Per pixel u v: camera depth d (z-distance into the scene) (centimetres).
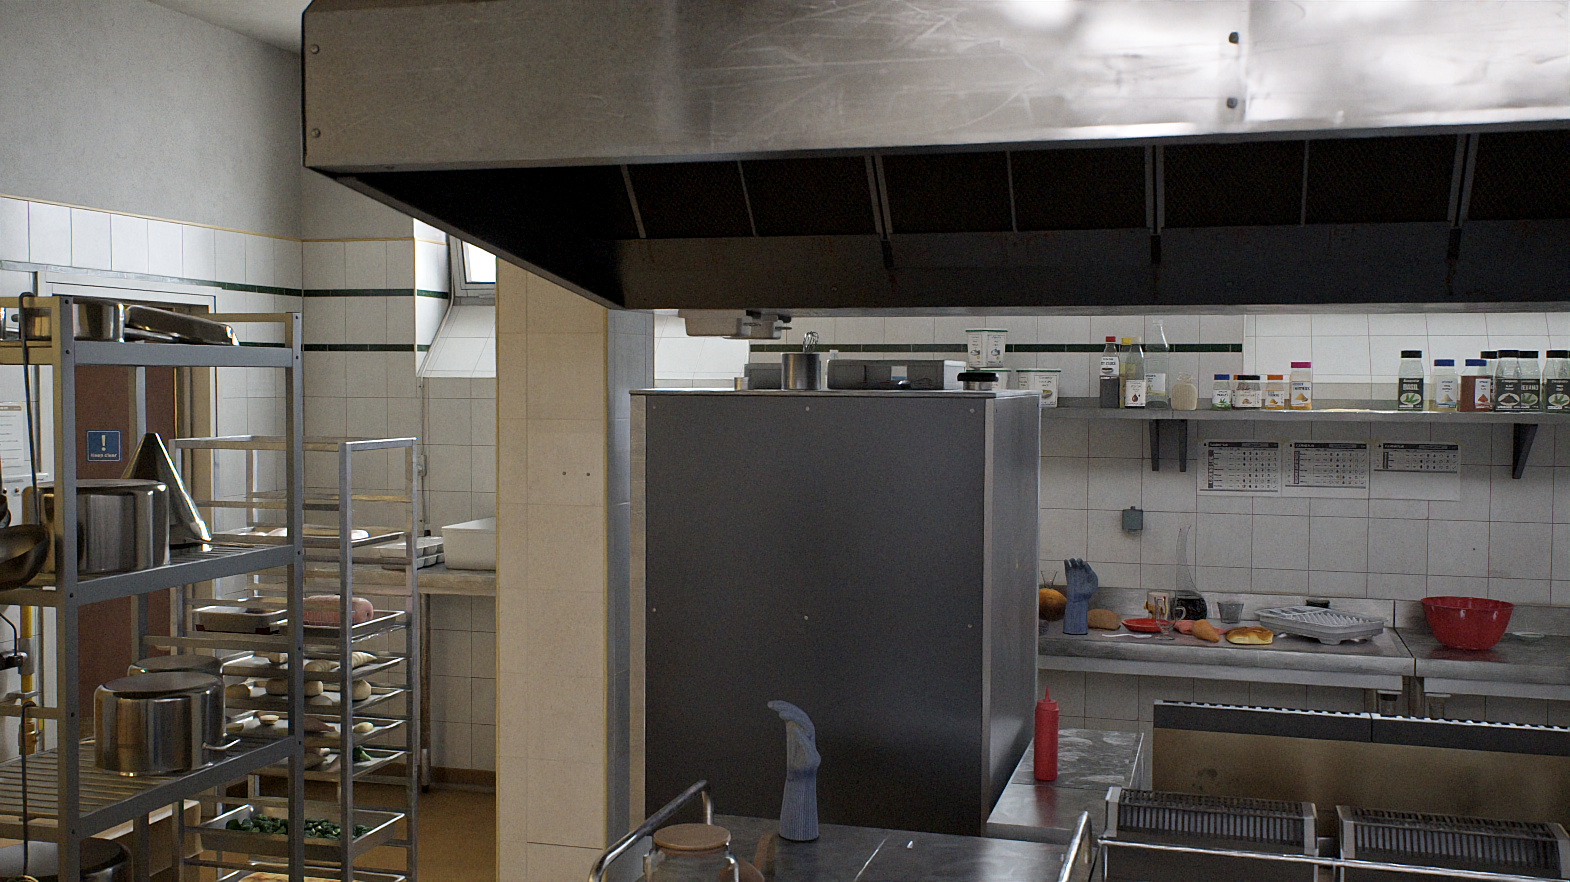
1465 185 264.7
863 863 287.0
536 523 365.3
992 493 338.3
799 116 198.5
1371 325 585.4
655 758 362.9
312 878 477.1
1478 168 262.4
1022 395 380.2
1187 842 275.9
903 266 301.0
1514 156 259.6
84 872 364.3
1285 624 537.3
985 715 340.8
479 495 668.4
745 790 357.1
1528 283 275.3
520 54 208.8
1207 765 301.8
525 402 364.7
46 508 360.8
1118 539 594.7
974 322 606.3
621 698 371.4
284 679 472.2
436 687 677.9
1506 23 175.7
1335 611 553.8
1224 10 183.7
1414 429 564.1
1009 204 286.8
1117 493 594.0
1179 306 298.7
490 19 209.8
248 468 485.3
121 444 623.4
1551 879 248.8
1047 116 190.0
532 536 365.7
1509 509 556.7
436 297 690.4
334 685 477.6
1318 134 185.1
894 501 344.5
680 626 359.8
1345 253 278.1
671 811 285.4
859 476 346.5
